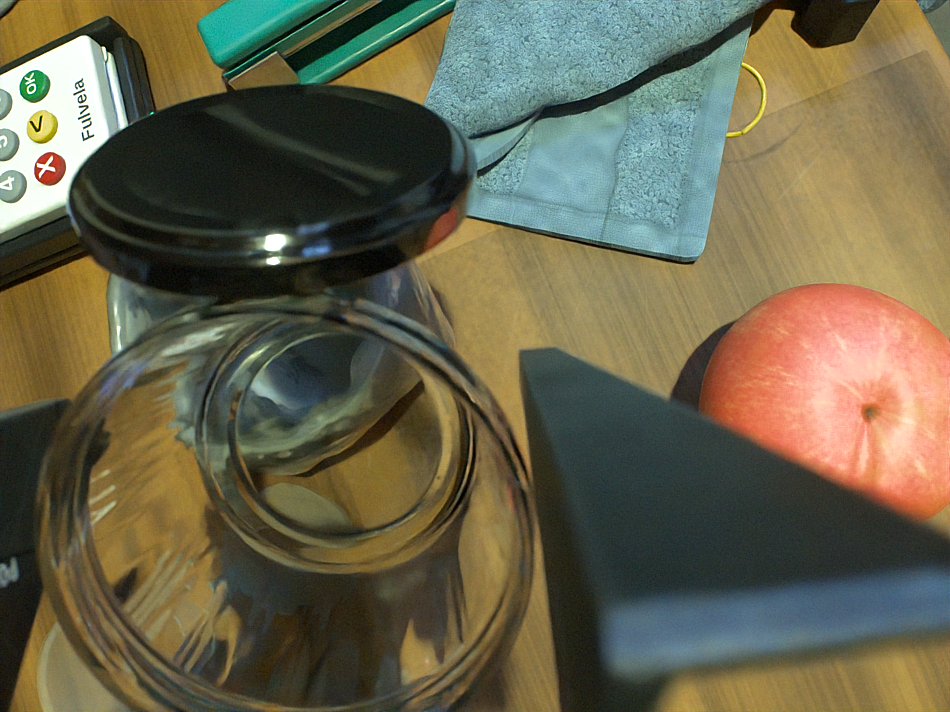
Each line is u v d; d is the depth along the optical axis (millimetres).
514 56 276
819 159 278
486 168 295
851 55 279
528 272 292
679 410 67
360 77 314
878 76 277
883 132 274
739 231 280
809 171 278
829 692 257
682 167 281
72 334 325
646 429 61
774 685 261
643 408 70
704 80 282
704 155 280
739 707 262
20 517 112
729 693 263
